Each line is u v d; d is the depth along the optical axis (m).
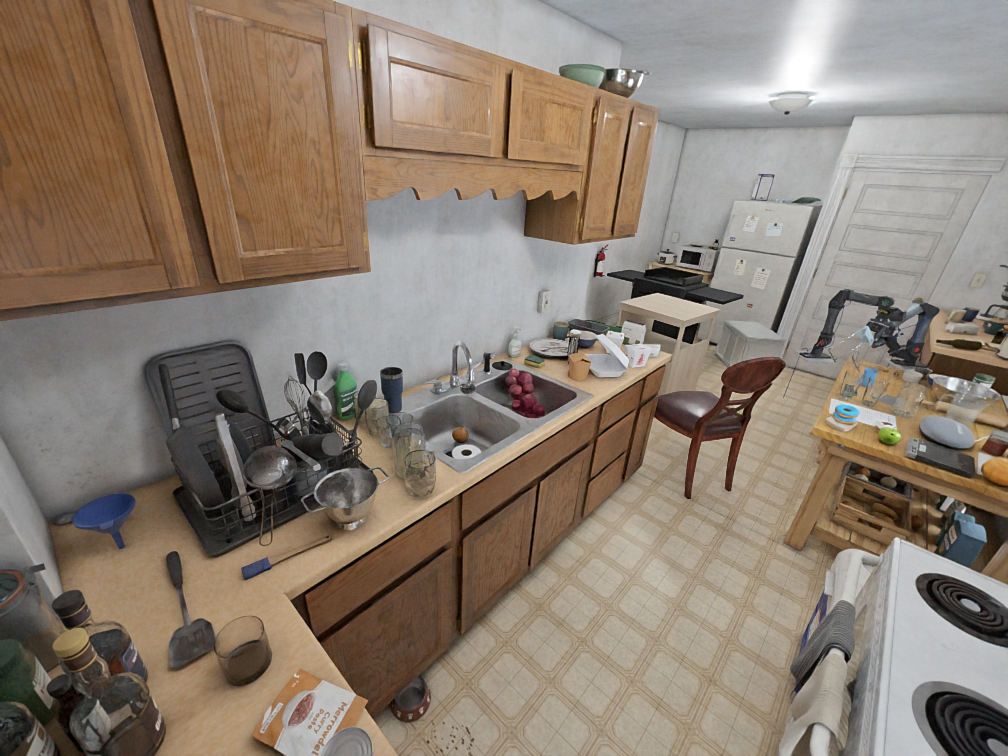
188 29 0.791
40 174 0.723
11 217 0.715
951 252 3.758
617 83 1.958
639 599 2.067
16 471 1.018
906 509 2.334
